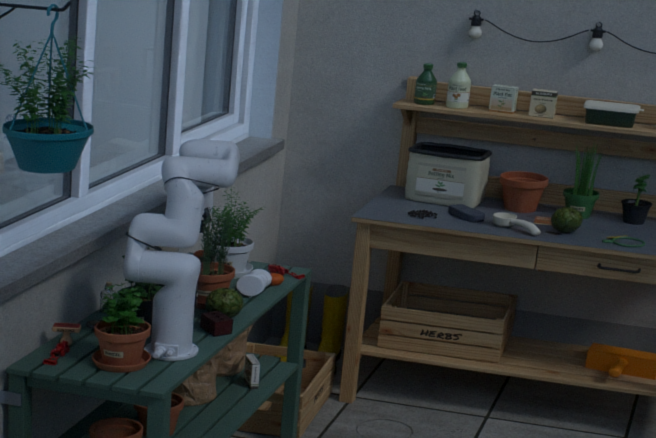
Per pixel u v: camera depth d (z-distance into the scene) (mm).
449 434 4282
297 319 3966
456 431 4308
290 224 4900
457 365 4398
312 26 4680
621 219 4472
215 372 3665
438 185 4462
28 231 3261
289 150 4823
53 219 3377
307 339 5008
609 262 4145
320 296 4949
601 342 4756
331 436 4202
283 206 4887
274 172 4749
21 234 3230
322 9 4655
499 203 4567
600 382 4328
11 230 3179
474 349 4431
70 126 2687
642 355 4403
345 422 4315
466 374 4803
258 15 4546
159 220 3148
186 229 3145
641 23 4428
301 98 4760
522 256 4205
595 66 4500
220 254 3563
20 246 3235
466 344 4560
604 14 4447
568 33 4490
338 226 4860
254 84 4616
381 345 4490
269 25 4547
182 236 3141
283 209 4890
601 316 4732
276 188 4803
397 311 4445
